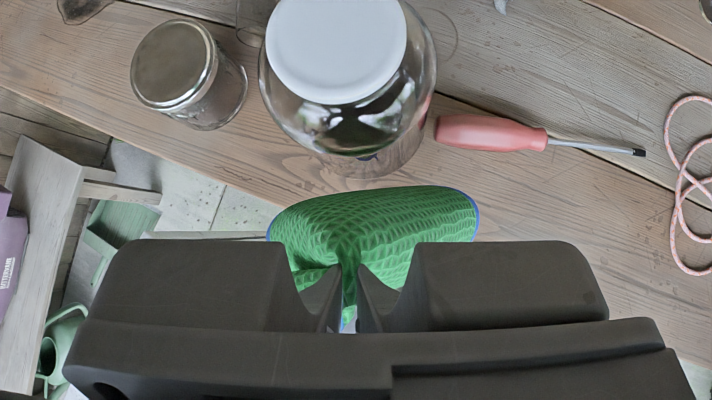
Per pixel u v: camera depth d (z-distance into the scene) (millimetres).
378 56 194
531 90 370
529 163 366
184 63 317
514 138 342
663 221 347
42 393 1251
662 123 353
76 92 424
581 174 360
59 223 880
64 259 1286
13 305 883
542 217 361
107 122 415
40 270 879
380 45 194
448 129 345
